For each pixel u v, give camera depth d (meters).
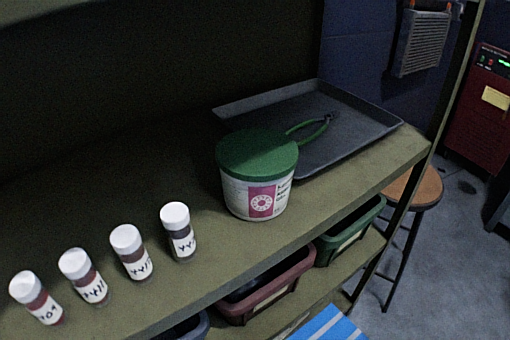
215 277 0.370
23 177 0.517
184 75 0.663
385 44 1.096
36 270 0.358
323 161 0.555
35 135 0.513
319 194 0.491
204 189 0.498
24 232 0.410
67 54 0.476
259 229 0.433
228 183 0.409
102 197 0.479
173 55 0.618
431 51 1.234
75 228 0.423
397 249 1.503
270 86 0.830
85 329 0.302
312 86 0.806
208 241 0.415
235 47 0.702
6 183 0.502
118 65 0.554
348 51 0.981
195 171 0.534
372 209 0.751
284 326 0.670
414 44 1.097
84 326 0.305
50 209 0.452
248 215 0.433
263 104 0.727
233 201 0.428
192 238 0.369
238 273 0.376
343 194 0.491
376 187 0.519
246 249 0.405
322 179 0.520
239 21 0.666
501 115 1.612
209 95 0.737
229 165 0.389
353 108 0.729
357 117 0.694
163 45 0.590
